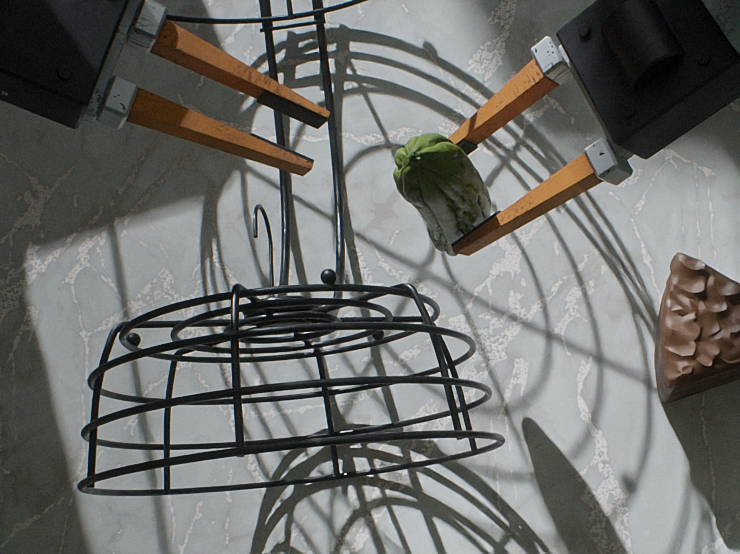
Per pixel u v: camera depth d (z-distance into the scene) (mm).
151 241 697
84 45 423
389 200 702
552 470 667
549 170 705
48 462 669
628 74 457
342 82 718
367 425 673
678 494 664
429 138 442
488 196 526
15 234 699
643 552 657
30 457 670
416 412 674
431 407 675
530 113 713
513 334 684
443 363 509
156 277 692
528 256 694
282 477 667
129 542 659
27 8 411
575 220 698
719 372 615
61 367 681
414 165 436
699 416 673
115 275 693
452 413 504
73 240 698
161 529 661
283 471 667
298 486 666
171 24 452
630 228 697
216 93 718
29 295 691
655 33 449
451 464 668
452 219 492
